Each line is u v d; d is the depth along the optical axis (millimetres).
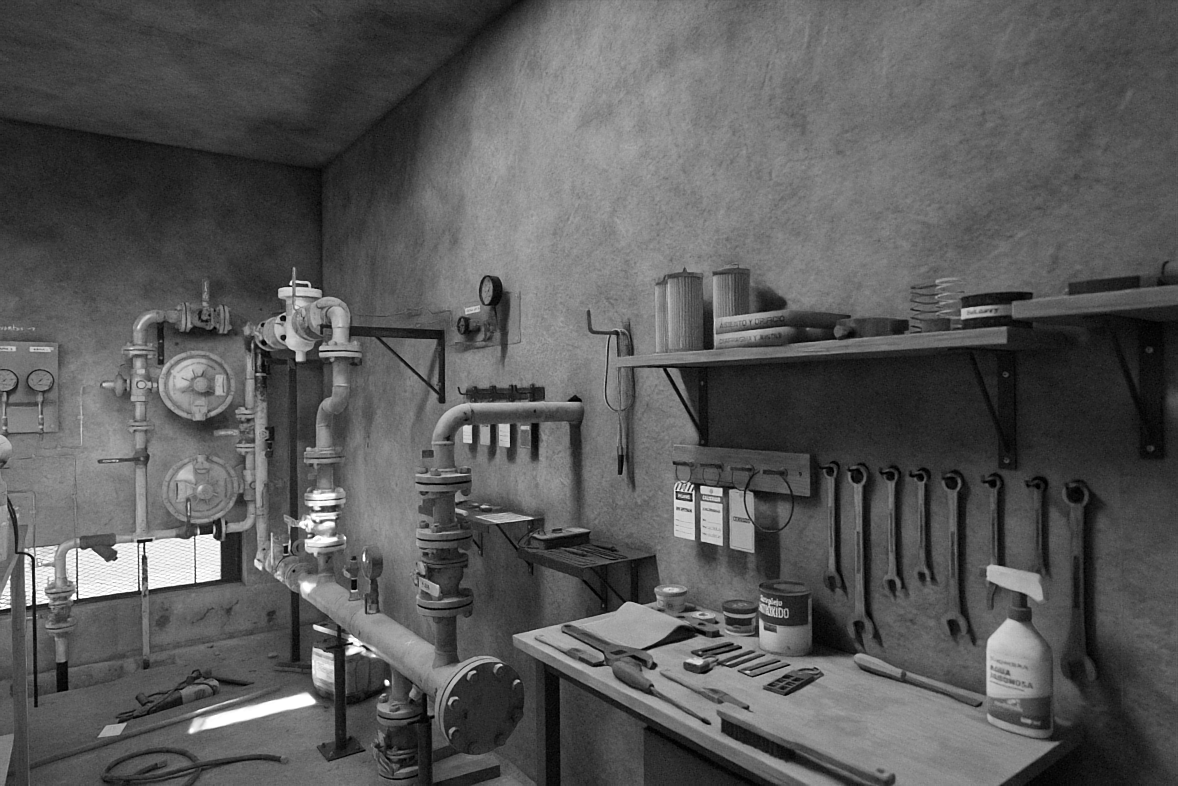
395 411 3450
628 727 2062
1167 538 1054
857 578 1453
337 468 4167
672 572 1910
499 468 2648
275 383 4217
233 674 3518
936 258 1332
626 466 2061
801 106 1570
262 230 4181
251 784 2504
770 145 1639
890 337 1191
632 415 2038
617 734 2102
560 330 2324
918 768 1018
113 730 2857
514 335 2549
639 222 2008
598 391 2164
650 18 1964
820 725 1157
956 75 1298
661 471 1942
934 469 1338
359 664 3172
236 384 4094
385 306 3545
